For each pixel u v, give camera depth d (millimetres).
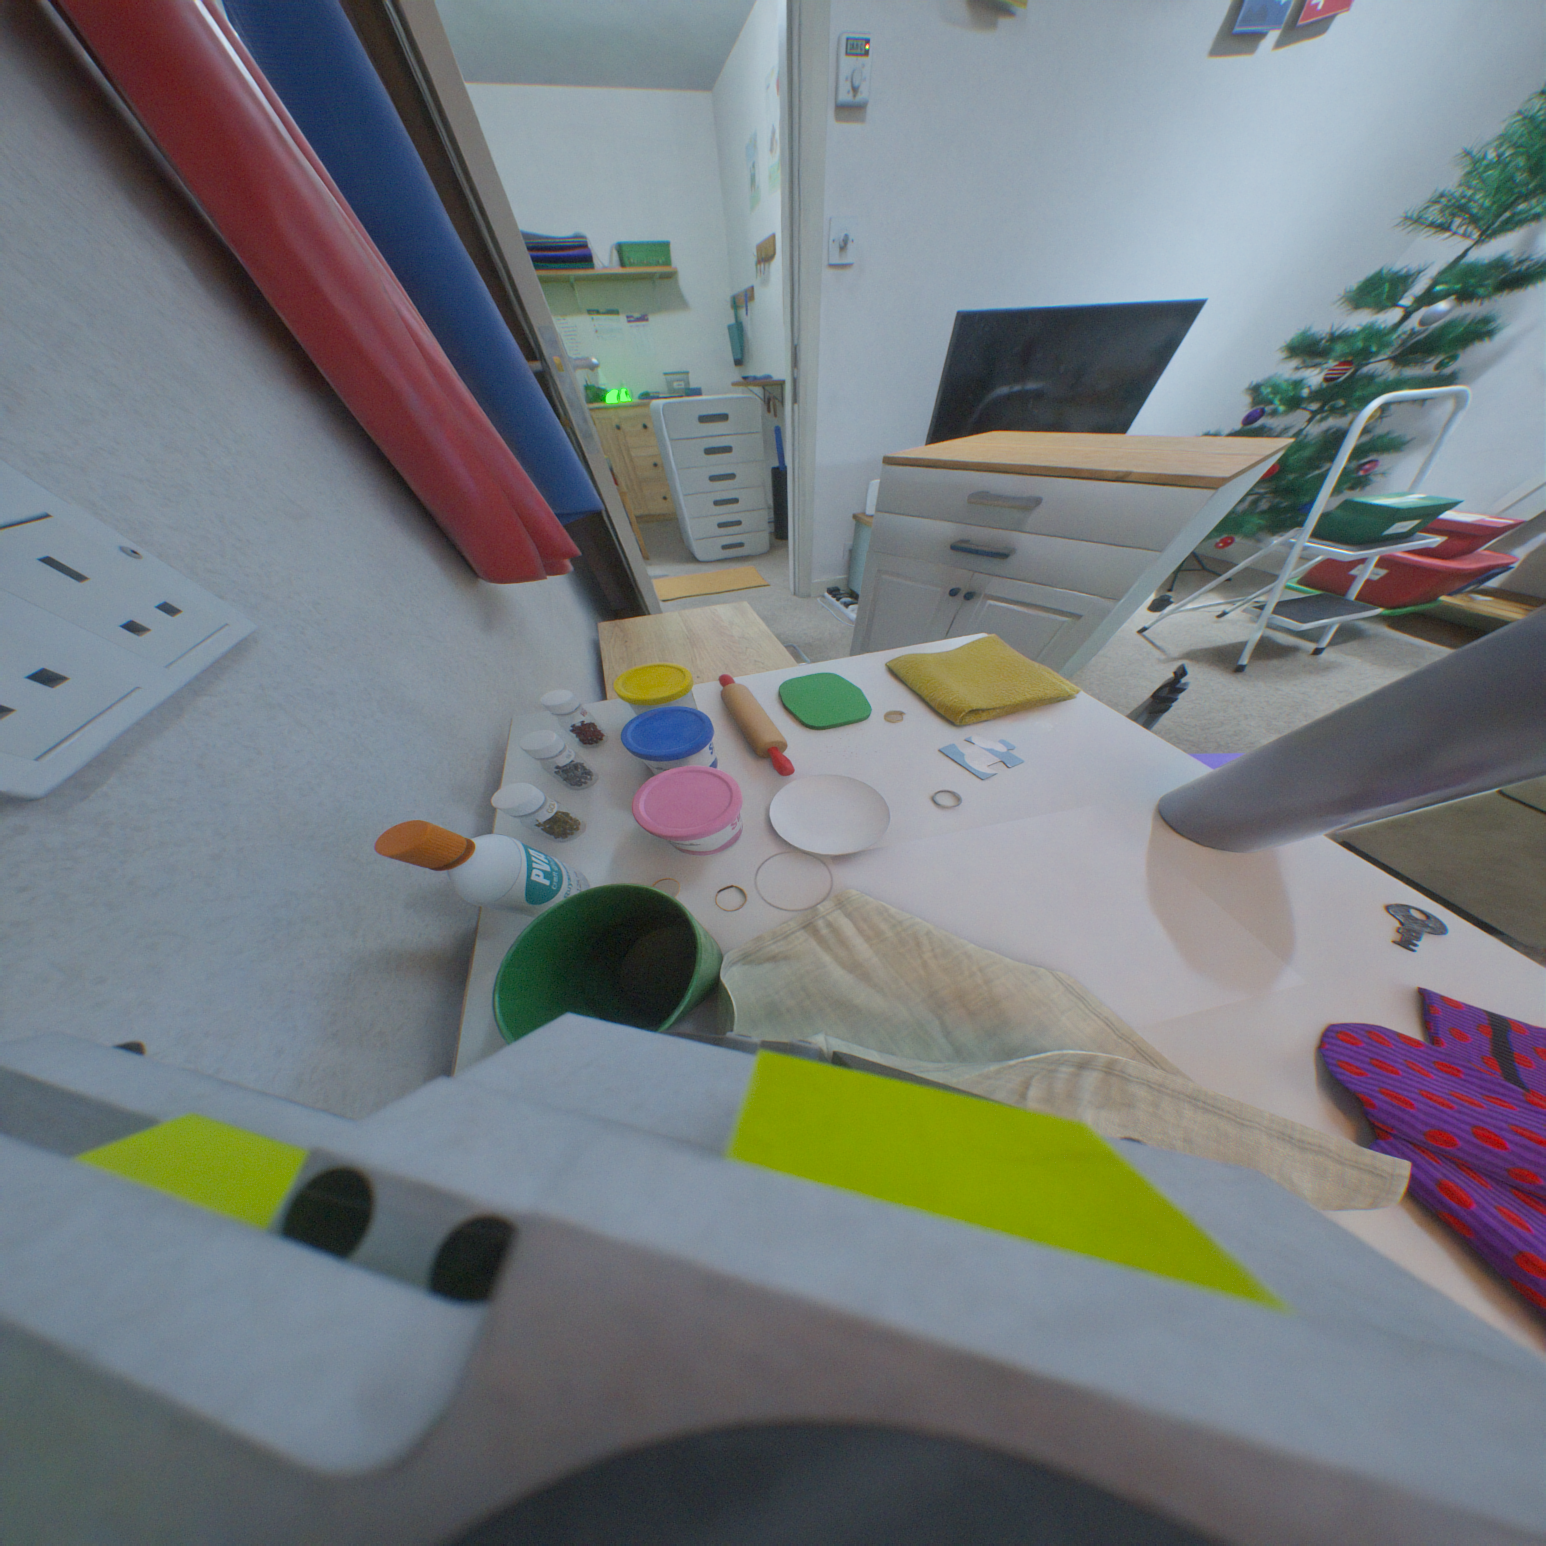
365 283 262
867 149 989
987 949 213
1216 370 1656
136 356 192
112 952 119
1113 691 1413
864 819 273
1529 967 196
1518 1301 129
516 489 376
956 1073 109
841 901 228
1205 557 2244
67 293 173
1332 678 1407
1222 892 229
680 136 2073
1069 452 915
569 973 163
